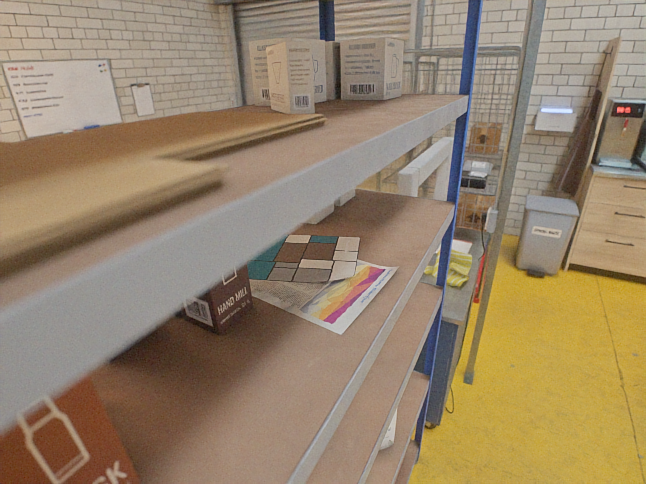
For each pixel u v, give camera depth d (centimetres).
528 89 133.2
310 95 60.0
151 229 17.5
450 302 144.6
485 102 333.3
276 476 35.7
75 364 13.7
